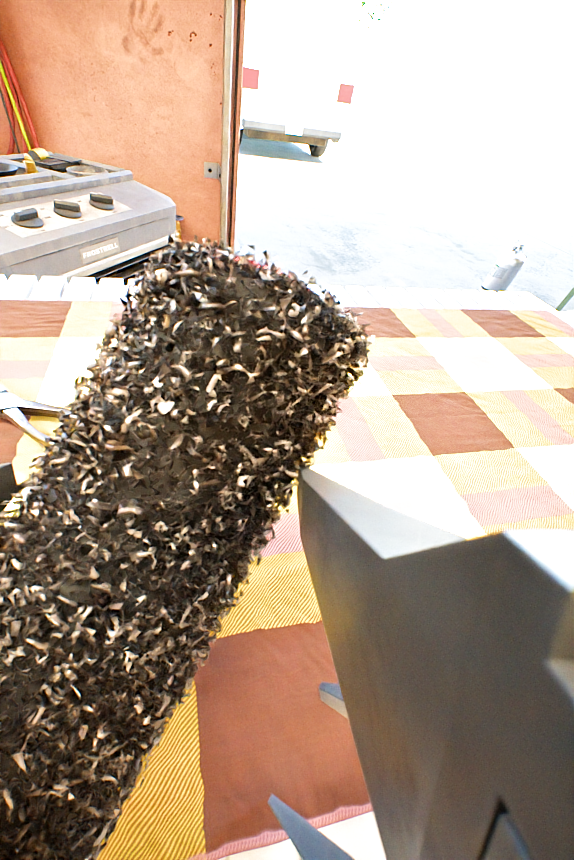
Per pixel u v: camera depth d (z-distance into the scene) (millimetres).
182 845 153
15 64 1199
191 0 1163
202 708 190
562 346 552
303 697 199
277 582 243
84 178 809
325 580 69
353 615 55
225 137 1359
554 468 355
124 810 160
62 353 395
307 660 212
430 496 311
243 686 197
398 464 334
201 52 1258
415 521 57
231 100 1371
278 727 187
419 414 390
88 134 1370
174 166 1499
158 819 156
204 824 160
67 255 700
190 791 165
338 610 62
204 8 1182
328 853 58
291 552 259
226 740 182
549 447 377
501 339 545
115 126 1367
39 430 313
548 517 310
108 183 863
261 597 233
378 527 54
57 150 1390
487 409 411
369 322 534
